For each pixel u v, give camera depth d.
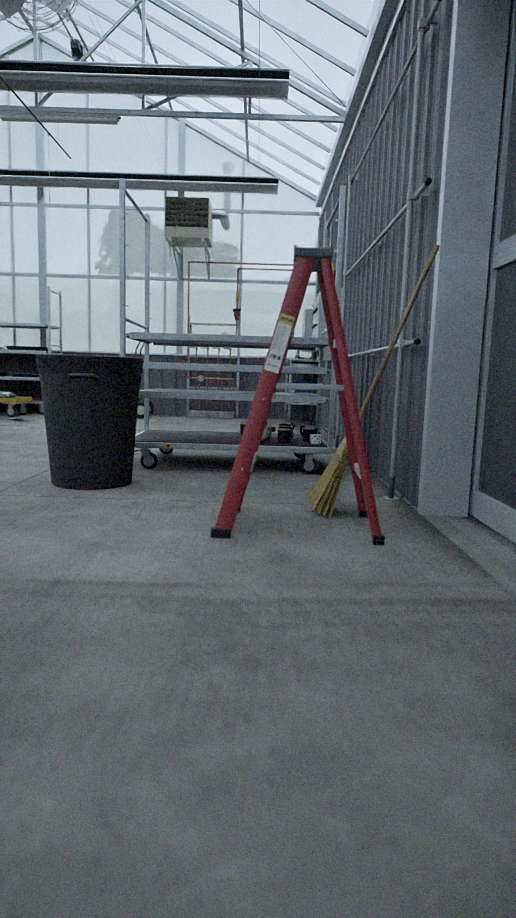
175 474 4.022
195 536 2.505
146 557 2.201
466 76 2.725
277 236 9.182
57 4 3.275
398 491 3.633
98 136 8.978
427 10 3.306
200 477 3.936
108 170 9.048
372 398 4.533
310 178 8.453
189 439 4.341
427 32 3.292
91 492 3.343
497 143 2.767
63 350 9.386
